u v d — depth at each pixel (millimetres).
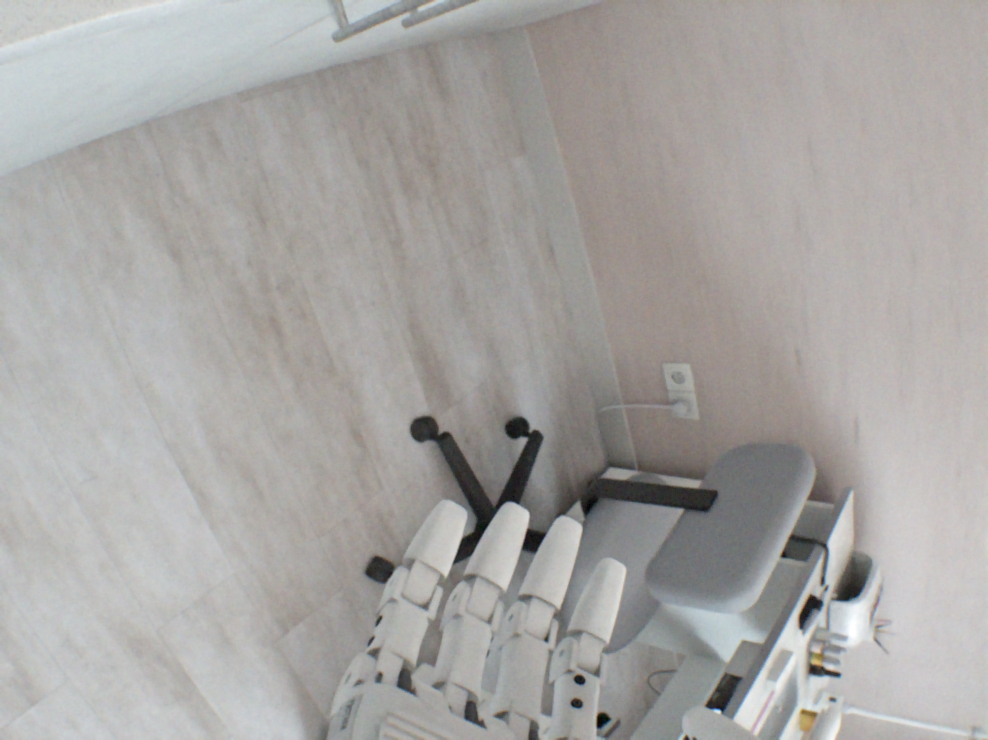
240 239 1265
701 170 1583
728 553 1062
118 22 290
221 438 1256
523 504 1909
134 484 1128
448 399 1685
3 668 930
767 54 1353
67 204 1014
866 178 1346
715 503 1182
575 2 1361
